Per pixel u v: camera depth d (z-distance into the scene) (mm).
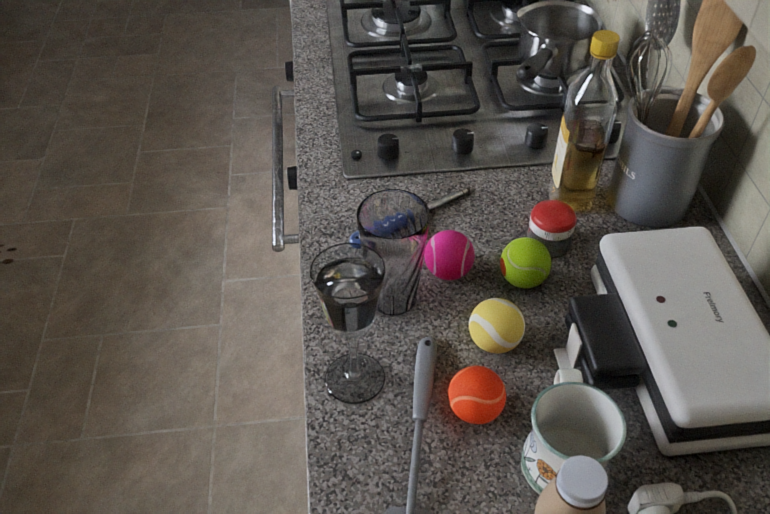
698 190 1135
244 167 2600
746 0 414
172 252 2317
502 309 890
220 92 2918
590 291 996
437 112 1241
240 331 2102
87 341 2081
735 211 1045
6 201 2486
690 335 829
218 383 1983
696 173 1015
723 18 982
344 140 1216
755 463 822
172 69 3034
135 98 2894
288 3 3408
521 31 1267
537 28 1333
